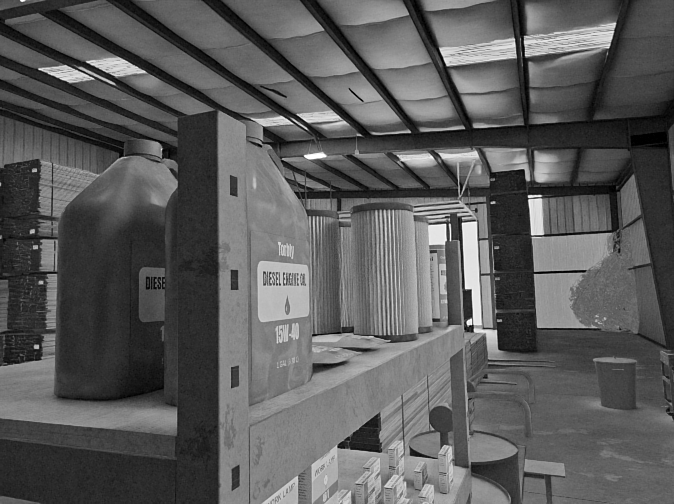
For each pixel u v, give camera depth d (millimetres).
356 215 1059
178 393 380
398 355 815
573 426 6617
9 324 9821
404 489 1179
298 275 567
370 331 1020
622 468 5088
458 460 1428
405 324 1019
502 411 7479
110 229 528
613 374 7522
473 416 6794
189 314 381
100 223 528
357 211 1051
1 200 10308
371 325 1015
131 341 532
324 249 1097
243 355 397
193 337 378
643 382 9497
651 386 9116
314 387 557
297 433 474
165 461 380
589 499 4368
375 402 691
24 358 9596
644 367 11202
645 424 6661
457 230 12154
